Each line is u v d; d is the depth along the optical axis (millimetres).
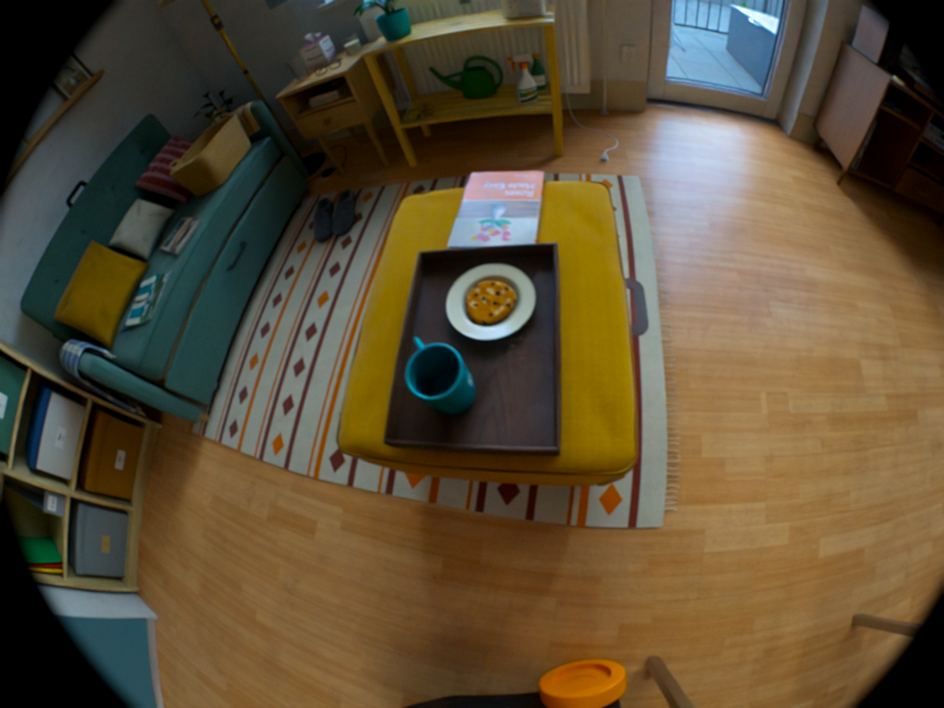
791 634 520
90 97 641
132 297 996
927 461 555
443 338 595
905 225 942
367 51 1003
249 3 952
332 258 1365
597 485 776
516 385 538
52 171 592
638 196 1229
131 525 921
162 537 950
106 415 911
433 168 1512
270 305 1329
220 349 1159
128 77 816
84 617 409
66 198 727
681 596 673
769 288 978
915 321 765
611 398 513
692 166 1272
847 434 719
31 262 597
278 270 1415
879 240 949
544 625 709
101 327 827
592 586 735
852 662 369
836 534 608
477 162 1474
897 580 434
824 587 549
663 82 1415
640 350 974
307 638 750
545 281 608
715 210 1151
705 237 1106
